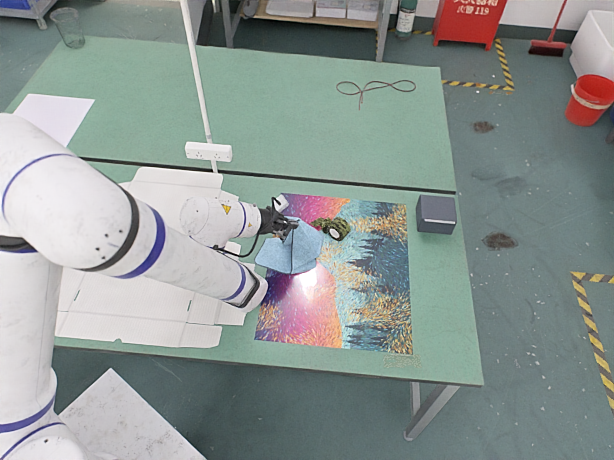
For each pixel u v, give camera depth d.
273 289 1.403
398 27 3.730
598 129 3.206
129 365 2.018
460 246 1.544
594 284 2.410
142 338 1.284
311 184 1.681
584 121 3.177
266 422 1.903
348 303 1.387
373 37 3.791
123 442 1.136
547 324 2.251
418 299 1.410
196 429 1.872
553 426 1.955
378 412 1.952
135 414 1.177
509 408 1.991
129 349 1.265
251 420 1.905
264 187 1.660
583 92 3.039
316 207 1.613
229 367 2.036
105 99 1.915
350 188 1.679
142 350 1.266
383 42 3.295
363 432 1.899
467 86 3.438
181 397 1.946
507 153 3.003
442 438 1.901
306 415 1.929
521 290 2.363
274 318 1.344
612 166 2.980
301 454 1.836
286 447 1.849
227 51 2.180
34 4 3.448
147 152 1.738
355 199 1.646
